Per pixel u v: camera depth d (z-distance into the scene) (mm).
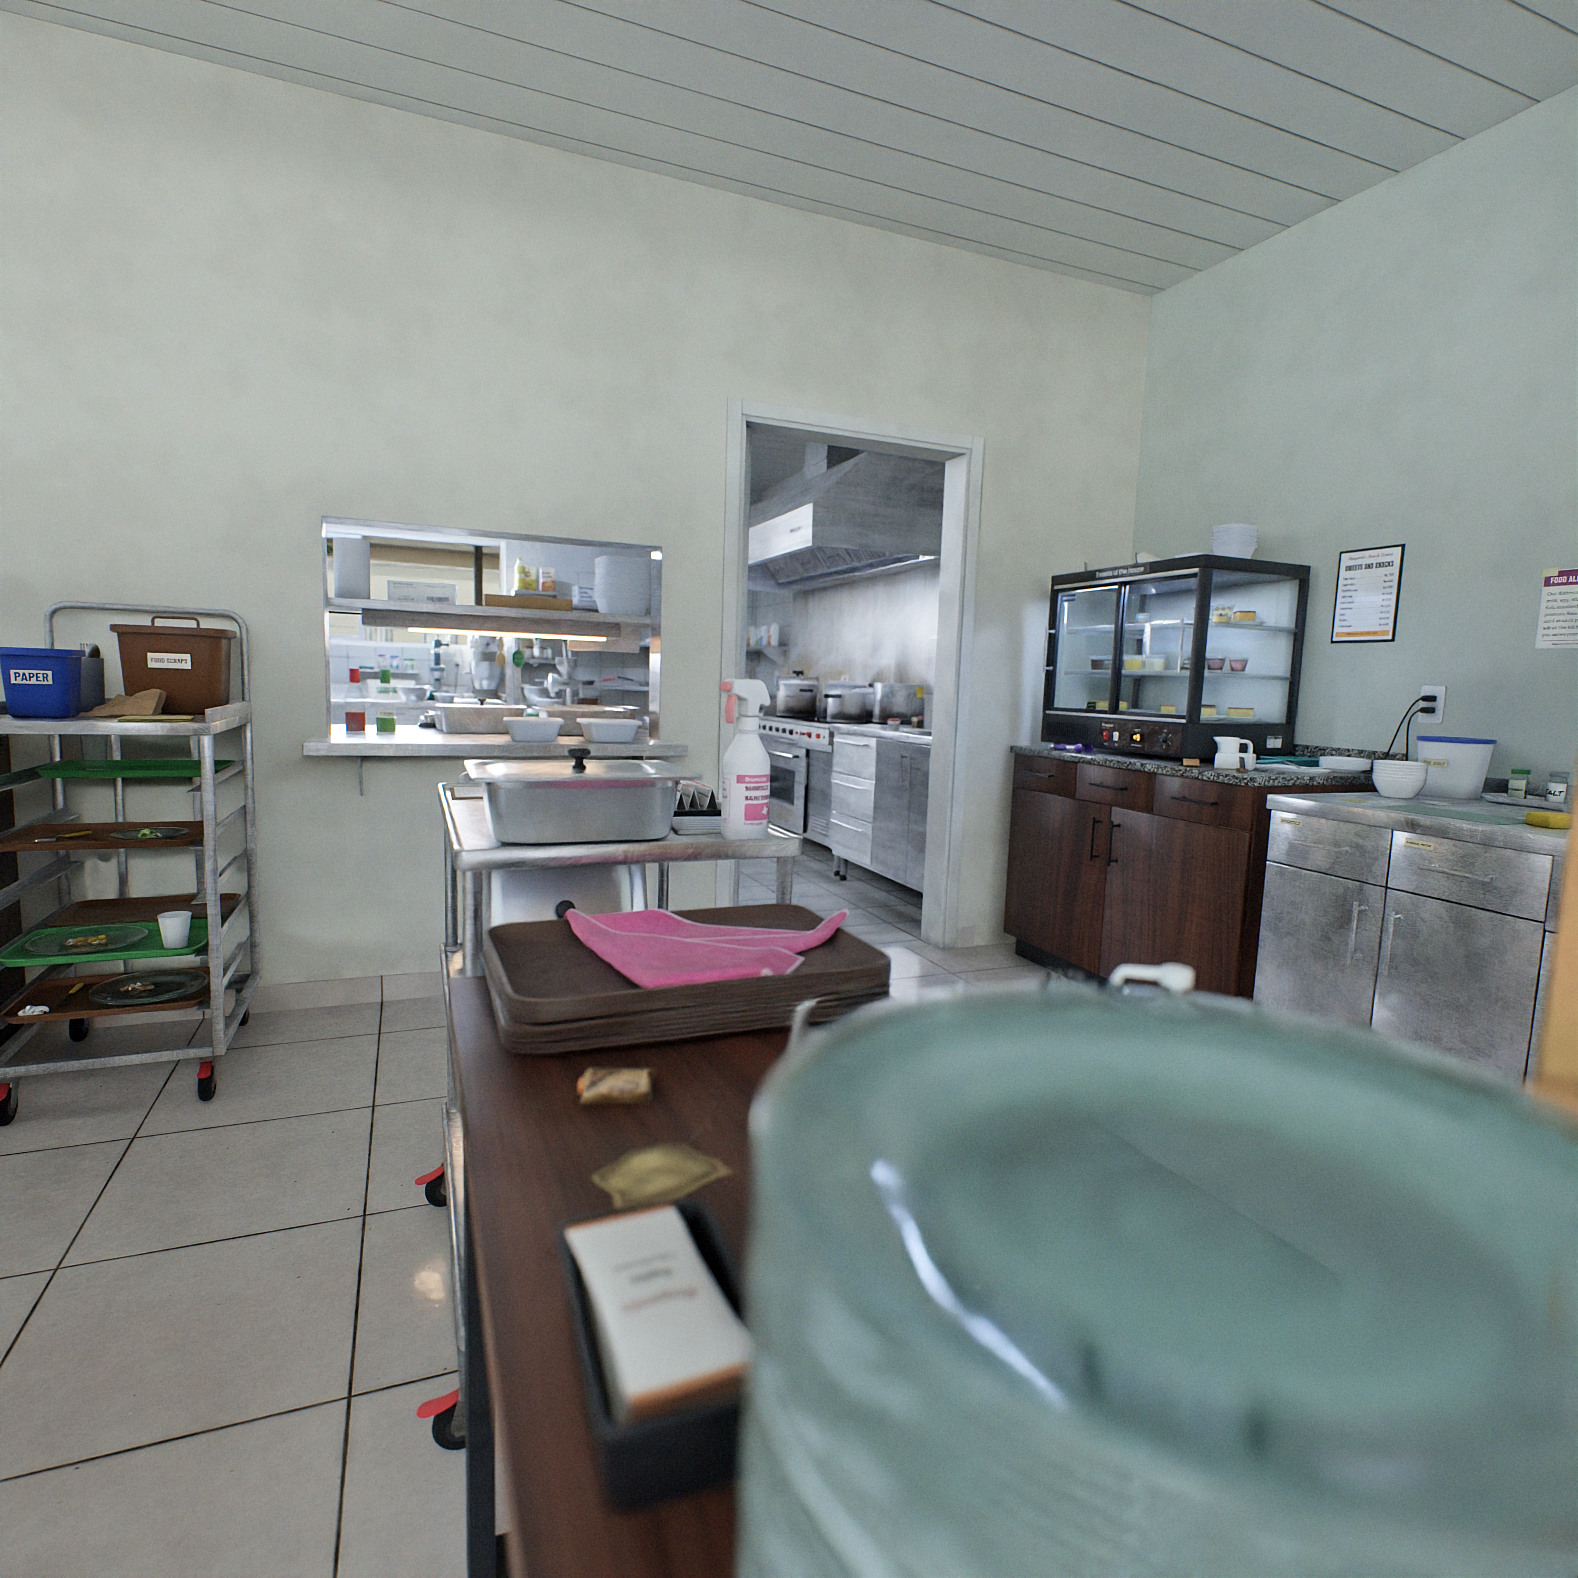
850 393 3523
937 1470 232
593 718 3476
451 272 2953
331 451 2886
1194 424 3788
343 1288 1686
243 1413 1398
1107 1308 315
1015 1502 228
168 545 2754
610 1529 416
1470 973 2136
